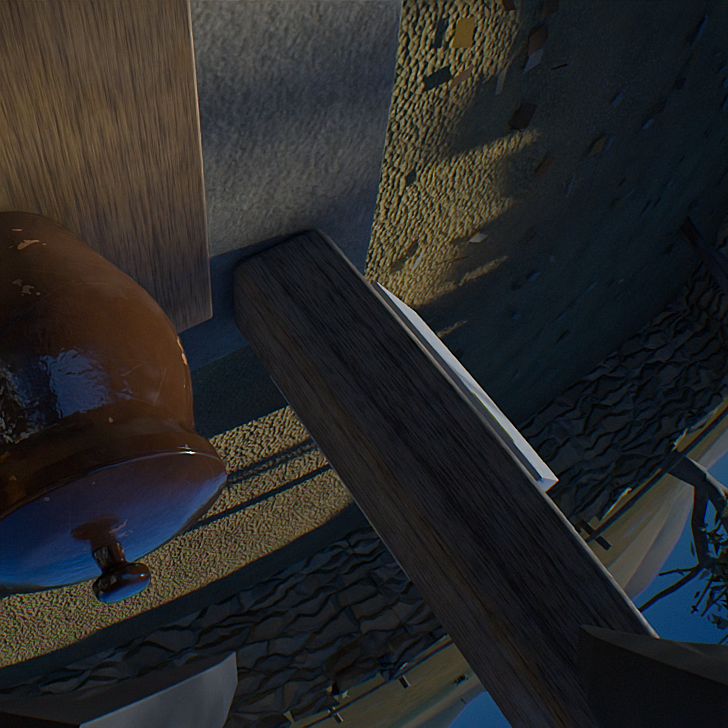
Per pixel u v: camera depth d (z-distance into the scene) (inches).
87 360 11.93
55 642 139.02
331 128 28.73
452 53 69.26
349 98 28.12
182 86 15.82
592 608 17.04
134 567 11.00
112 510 10.82
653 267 161.11
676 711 2.77
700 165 133.29
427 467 22.48
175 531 12.54
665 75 96.77
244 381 91.47
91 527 10.89
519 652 16.77
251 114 26.42
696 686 2.63
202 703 5.03
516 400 167.67
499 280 109.69
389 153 74.50
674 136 113.78
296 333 27.85
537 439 183.73
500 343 130.29
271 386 95.70
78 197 16.54
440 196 84.48
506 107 79.56
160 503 11.35
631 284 158.30
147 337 12.89
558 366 168.61
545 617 17.34
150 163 16.79
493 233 97.79
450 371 76.64
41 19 13.52
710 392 176.09
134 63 14.95
